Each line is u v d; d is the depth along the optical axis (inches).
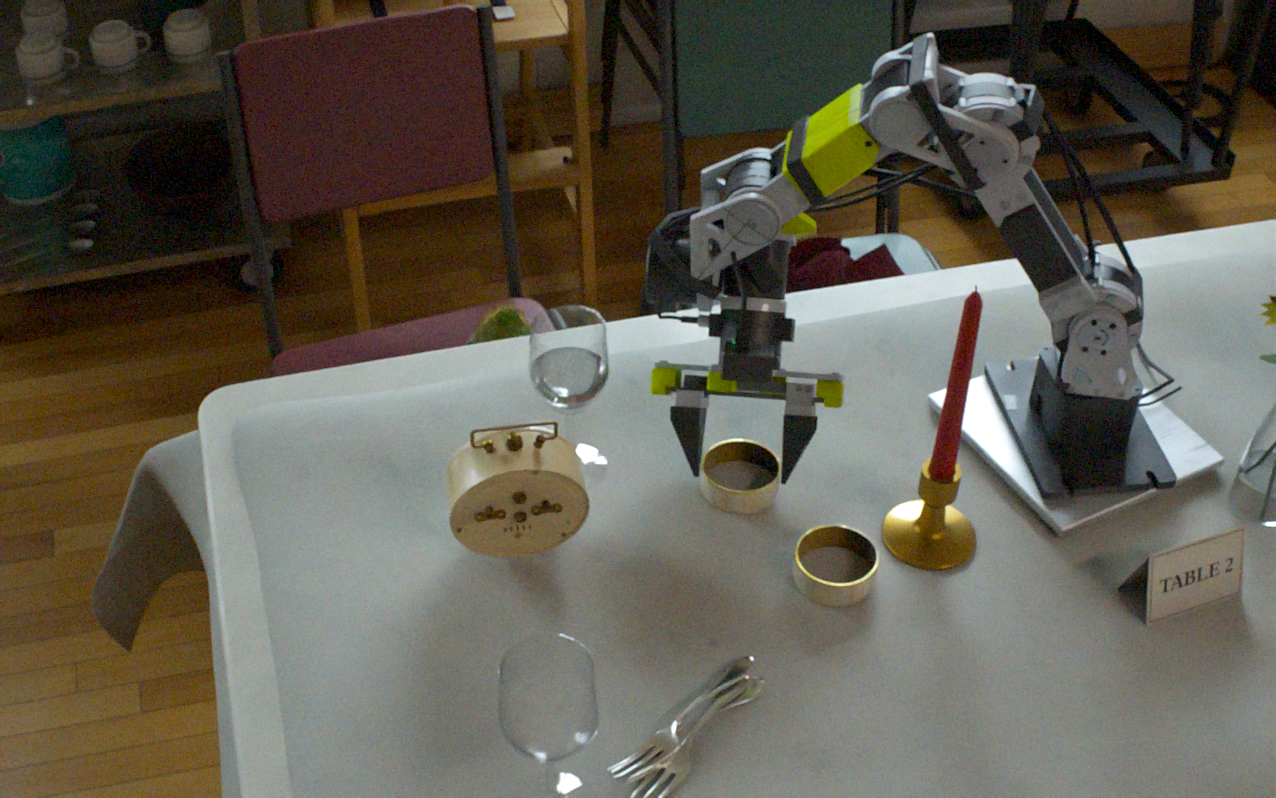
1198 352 58.05
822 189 47.66
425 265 112.04
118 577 60.59
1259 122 133.09
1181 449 52.91
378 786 41.57
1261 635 46.84
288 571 47.80
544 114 124.91
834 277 77.15
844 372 56.27
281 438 52.04
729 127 80.86
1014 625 47.13
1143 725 43.95
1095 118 132.10
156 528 61.30
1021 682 45.35
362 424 52.93
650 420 54.04
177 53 96.52
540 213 117.68
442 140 75.28
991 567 49.05
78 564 87.95
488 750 42.99
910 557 49.05
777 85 80.47
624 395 54.86
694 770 42.69
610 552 49.22
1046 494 50.68
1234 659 46.04
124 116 114.40
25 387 100.35
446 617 46.81
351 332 105.69
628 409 54.36
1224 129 113.13
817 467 52.56
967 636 46.75
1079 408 51.00
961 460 53.00
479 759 42.72
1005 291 60.72
